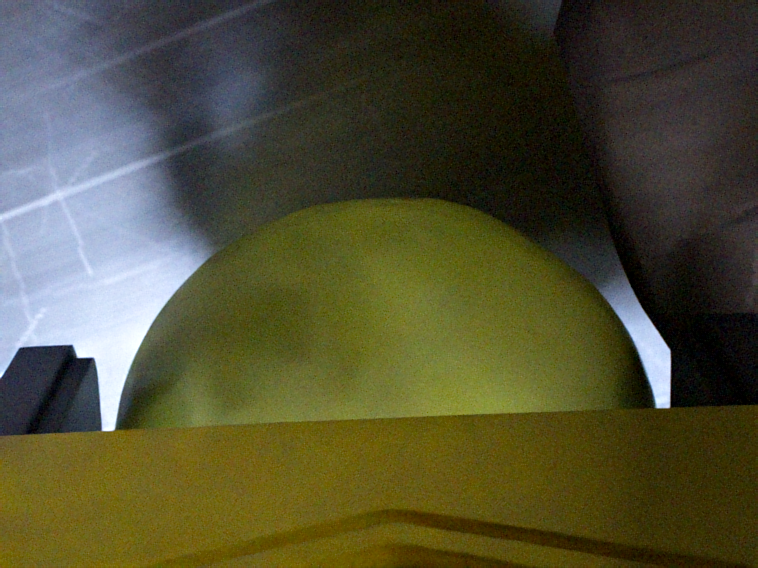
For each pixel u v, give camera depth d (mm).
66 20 219
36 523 104
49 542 101
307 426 117
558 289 180
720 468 104
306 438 115
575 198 214
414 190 218
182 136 221
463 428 114
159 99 220
